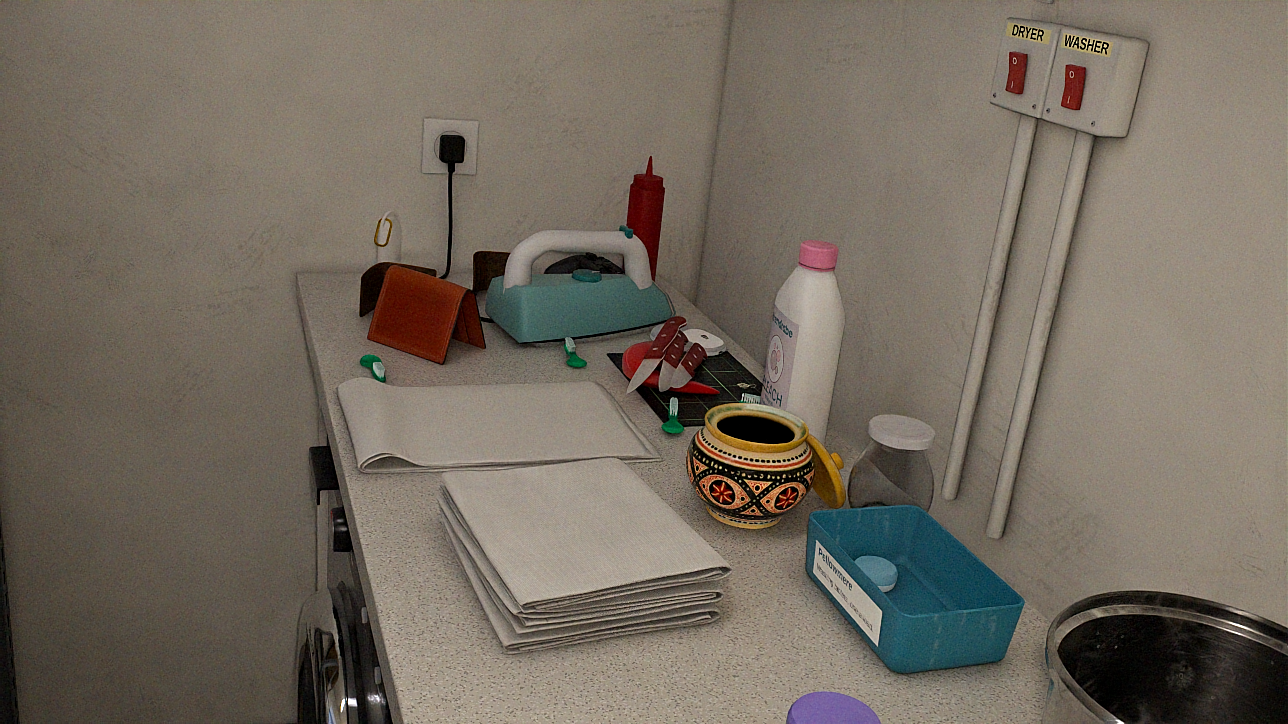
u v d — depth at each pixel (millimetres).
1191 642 766
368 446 1228
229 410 1874
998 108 1271
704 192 2004
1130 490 1099
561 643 970
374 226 1844
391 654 935
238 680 2049
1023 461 1243
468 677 918
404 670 918
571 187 1925
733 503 1161
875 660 999
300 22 1705
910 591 1104
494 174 1876
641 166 1951
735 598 1068
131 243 1738
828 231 1623
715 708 915
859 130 1541
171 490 1890
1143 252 1078
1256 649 748
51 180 1674
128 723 2011
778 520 1212
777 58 1757
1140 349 1084
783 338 1317
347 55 1741
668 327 1595
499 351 1588
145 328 1788
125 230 1729
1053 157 1190
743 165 1876
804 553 1159
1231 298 986
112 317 1767
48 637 1911
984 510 1308
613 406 1435
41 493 1826
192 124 1707
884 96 1483
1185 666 771
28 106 1631
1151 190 1067
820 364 1300
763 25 1799
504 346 1608
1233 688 761
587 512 1094
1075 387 1166
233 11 1672
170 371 1823
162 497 1890
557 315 1620
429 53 1778
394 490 1190
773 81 1771
